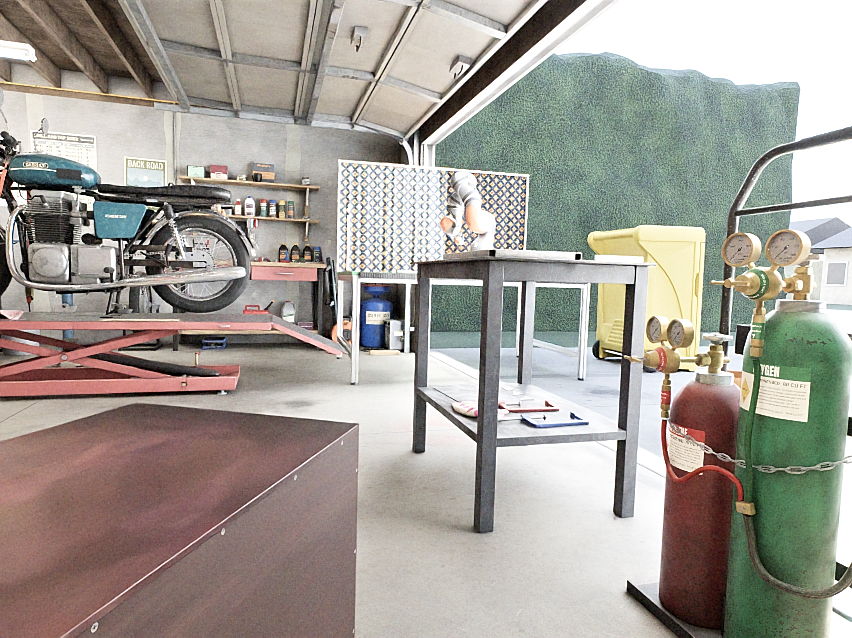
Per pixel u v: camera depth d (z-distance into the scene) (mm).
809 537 1030
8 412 2961
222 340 5551
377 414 3122
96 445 857
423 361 2434
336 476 924
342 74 4013
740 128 9194
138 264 3443
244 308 6043
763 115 9269
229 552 624
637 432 1832
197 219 3584
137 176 5641
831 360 1003
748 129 9226
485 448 1684
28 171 3229
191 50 3731
